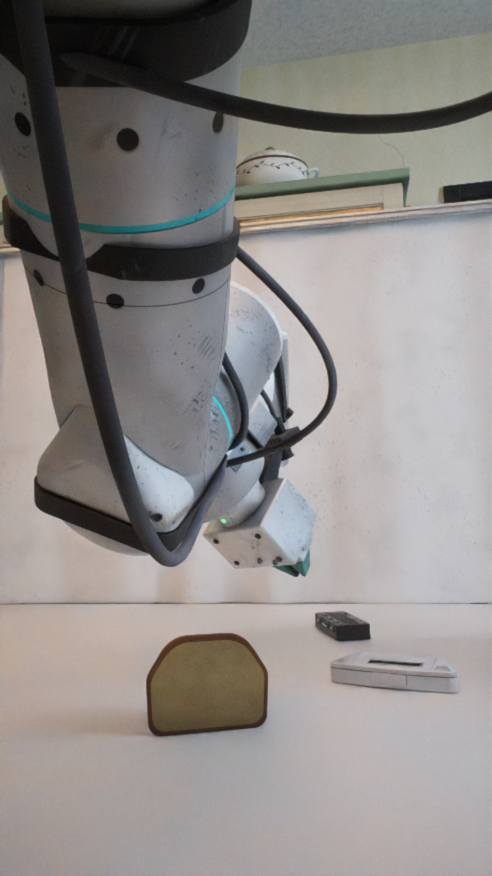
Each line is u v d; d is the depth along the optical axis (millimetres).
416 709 624
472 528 1307
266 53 2164
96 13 195
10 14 189
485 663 798
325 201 1795
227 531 593
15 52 199
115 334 287
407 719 595
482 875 346
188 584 1372
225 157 257
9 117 228
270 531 568
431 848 373
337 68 2175
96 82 205
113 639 1000
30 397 1495
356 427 1363
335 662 729
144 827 405
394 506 1325
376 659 743
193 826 404
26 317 1521
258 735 562
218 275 296
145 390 315
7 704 674
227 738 556
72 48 194
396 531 1318
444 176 2065
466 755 508
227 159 260
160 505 359
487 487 1312
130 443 340
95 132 221
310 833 392
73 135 222
